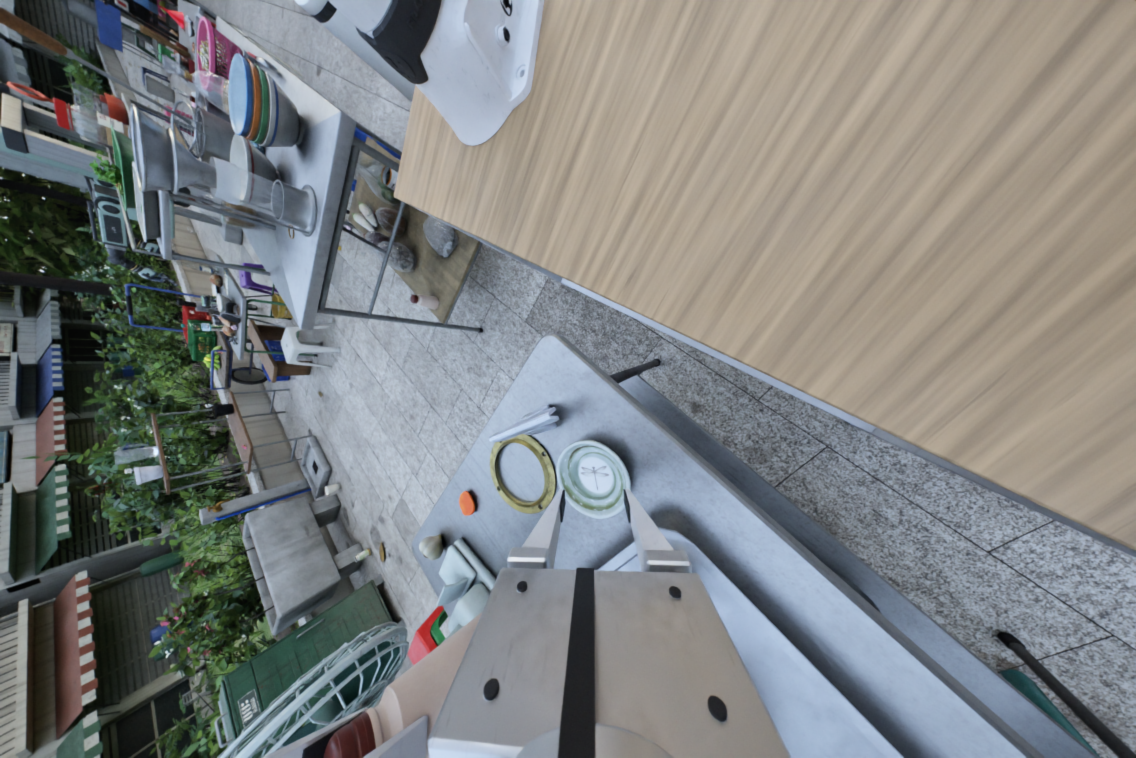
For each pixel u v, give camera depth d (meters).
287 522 2.317
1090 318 0.157
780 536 0.239
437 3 0.260
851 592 0.224
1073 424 0.162
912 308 0.191
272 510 2.322
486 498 0.435
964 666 0.483
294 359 2.257
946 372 0.186
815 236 0.214
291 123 0.640
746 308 0.241
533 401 0.369
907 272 0.191
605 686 0.099
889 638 0.208
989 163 0.170
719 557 0.265
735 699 0.093
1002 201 0.169
